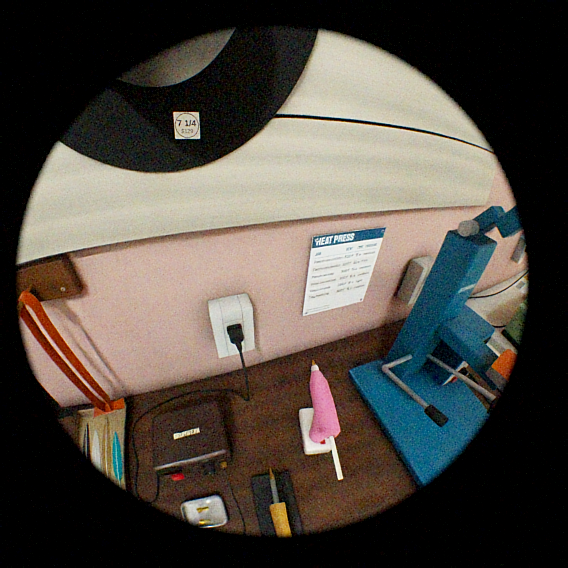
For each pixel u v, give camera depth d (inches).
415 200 16.27
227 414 18.26
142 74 6.11
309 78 9.64
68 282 11.18
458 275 12.89
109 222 10.39
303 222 15.13
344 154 12.47
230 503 12.99
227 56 8.03
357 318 24.16
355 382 19.84
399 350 18.89
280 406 18.93
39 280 10.44
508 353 11.21
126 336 15.50
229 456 14.38
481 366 12.35
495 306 30.64
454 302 14.07
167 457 12.95
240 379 20.99
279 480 14.11
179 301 15.38
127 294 13.75
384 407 17.63
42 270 10.25
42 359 13.94
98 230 10.39
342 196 14.02
